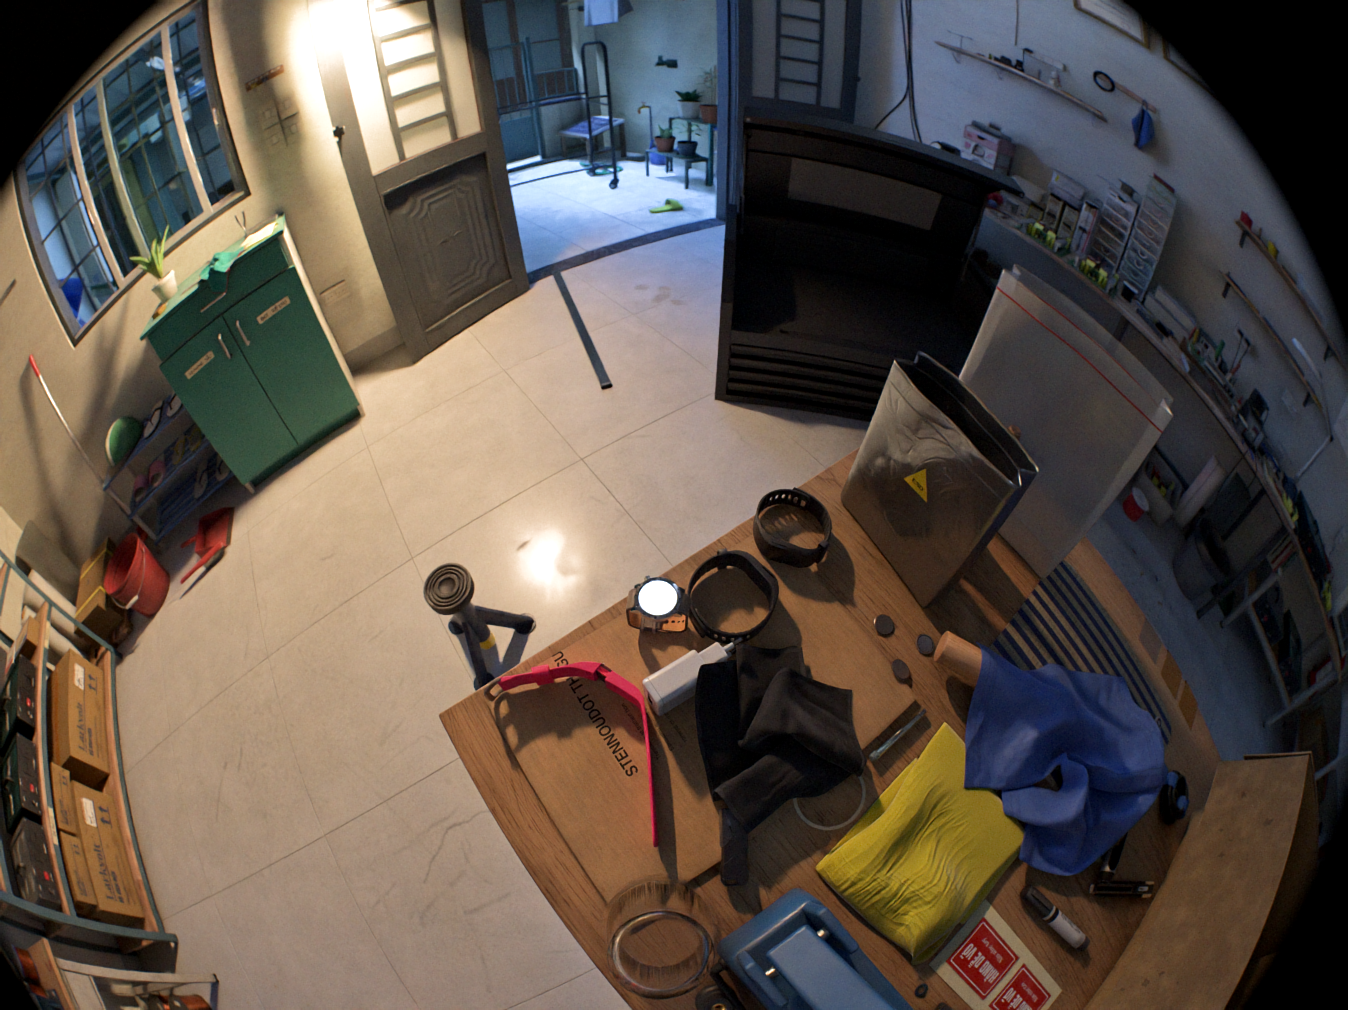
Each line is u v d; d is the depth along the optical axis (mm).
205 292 973
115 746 1009
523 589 1381
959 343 1455
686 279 2173
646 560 1409
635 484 1542
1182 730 317
